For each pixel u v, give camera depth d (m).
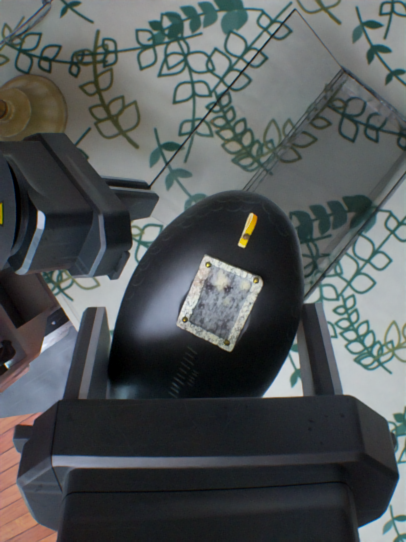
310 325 0.246
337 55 0.578
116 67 0.591
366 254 0.603
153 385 0.247
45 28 0.588
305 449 0.185
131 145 0.600
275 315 0.240
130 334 0.245
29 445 0.199
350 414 0.194
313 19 0.575
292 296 0.241
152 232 0.611
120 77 0.592
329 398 0.199
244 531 0.168
